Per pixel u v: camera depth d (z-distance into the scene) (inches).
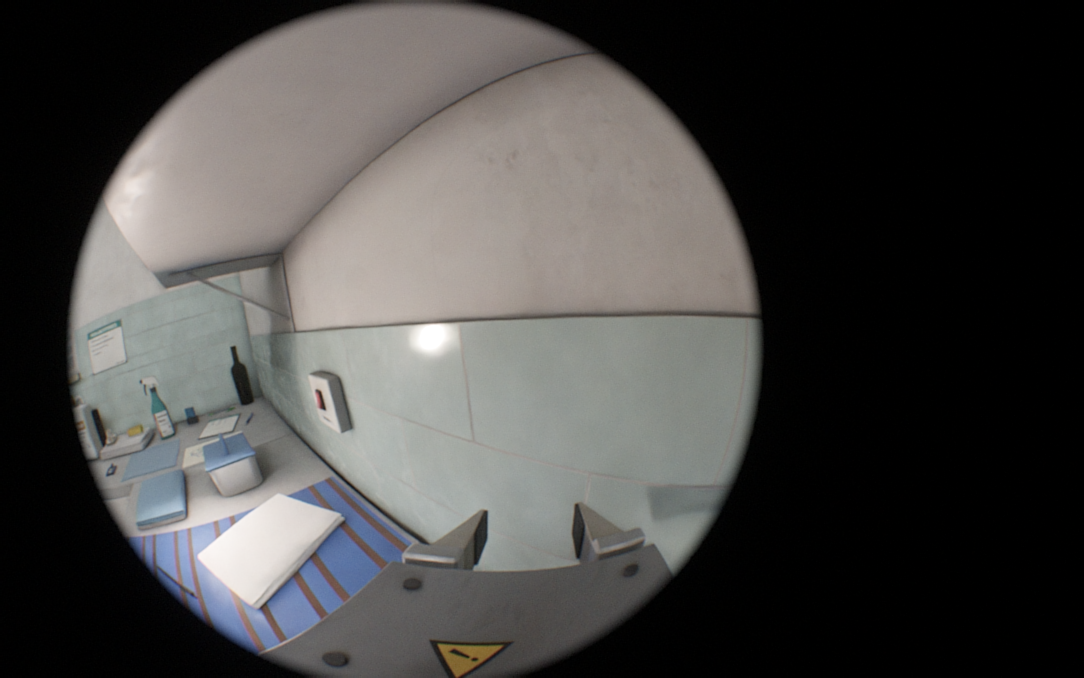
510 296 6.94
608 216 4.47
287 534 13.58
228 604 6.89
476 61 4.03
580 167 4.53
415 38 3.10
